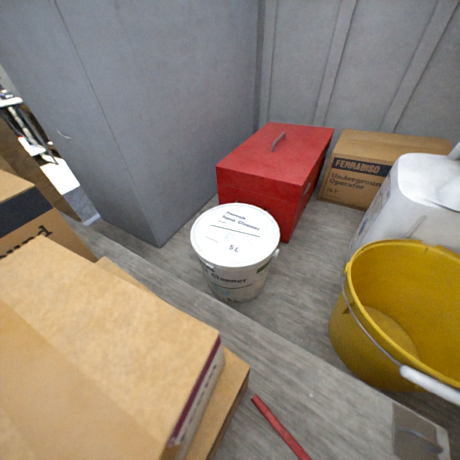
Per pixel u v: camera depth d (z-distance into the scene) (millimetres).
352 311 391
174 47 627
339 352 536
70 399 151
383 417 296
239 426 301
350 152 860
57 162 2996
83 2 415
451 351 460
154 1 533
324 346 571
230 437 293
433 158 555
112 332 184
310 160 754
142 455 127
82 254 481
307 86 1081
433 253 467
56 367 167
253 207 650
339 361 543
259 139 938
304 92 1104
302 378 336
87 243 610
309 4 894
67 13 401
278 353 365
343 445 280
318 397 317
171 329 182
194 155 880
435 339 502
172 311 194
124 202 773
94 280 227
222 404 224
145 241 926
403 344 557
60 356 172
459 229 422
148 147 665
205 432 209
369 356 415
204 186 1029
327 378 334
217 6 720
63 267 244
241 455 280
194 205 1007
